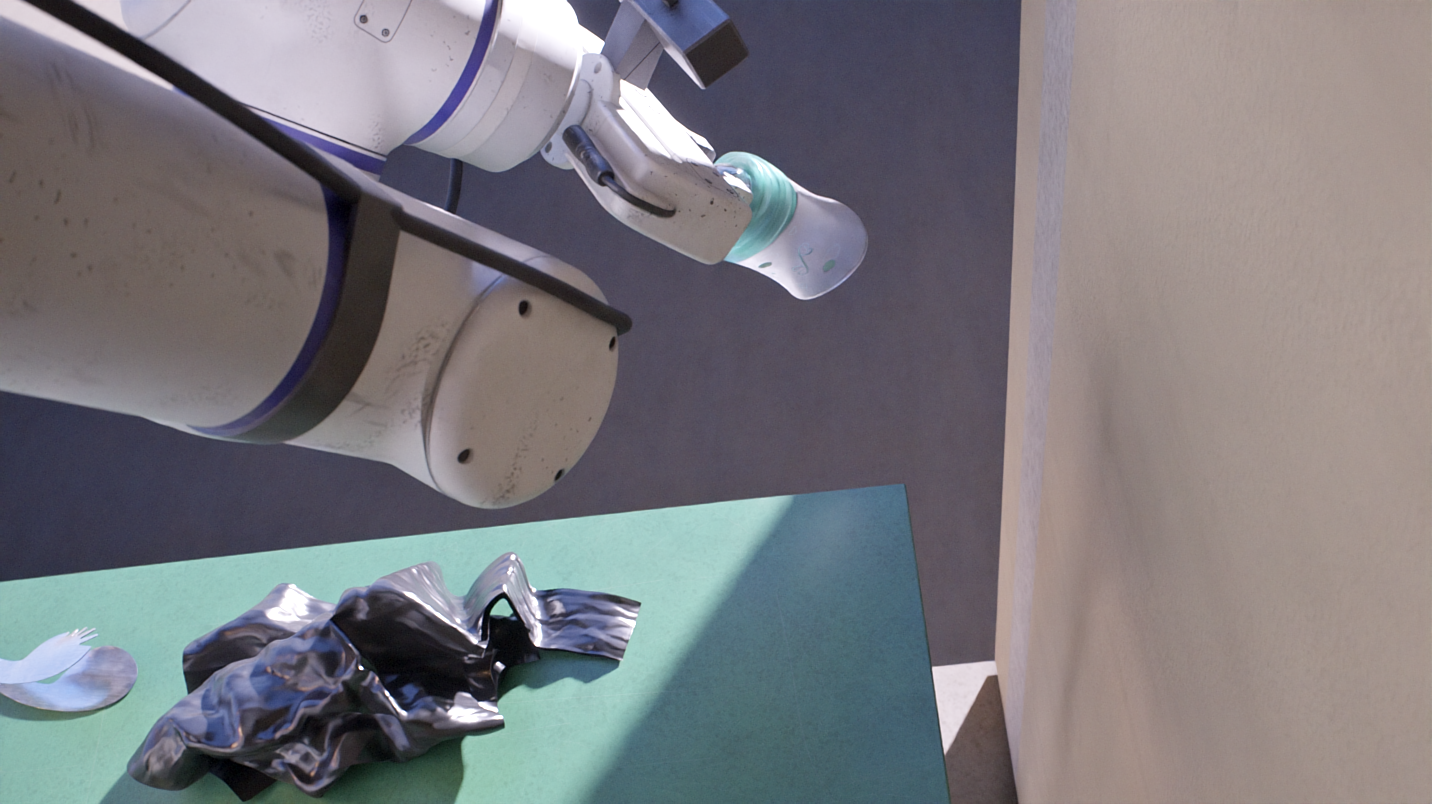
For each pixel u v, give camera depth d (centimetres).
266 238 33.7
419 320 40.1
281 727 70.9
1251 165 48.8
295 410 37.6
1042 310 104.4
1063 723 114.6
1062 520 104.8
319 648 72.6
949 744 165.6
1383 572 40.1
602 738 76.7
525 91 55.5
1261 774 55.3
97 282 29.1
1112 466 82.3
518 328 43.1
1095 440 87.2
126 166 29.2
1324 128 40.9
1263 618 53.3
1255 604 54.3
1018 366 122.3
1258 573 53.5
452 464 43.4
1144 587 76.1
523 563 85.6
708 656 80.4
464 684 76.9
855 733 76.6
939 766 75.0
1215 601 60.7
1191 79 55.3
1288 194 45.1
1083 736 104.0
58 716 78.0
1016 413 127.1
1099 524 88.7
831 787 74.3
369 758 73.1
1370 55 36.5
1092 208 80.1
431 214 42.5
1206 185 55.1
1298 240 44.6
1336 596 44.5
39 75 27.1
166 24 44.5
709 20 57.5
